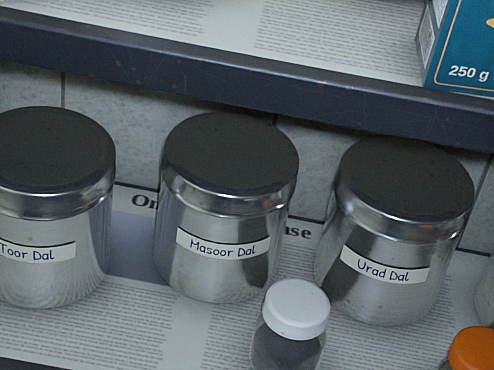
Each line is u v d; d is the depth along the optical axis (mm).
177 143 814
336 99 571
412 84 573
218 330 832
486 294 867
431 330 866
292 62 574
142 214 930
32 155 773
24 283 802
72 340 803
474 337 764
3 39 577
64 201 751
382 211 784
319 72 570
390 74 578
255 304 860
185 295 857
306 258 914
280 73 566
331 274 856
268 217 802
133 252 889
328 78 567
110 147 794
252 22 603
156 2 605
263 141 832
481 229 942
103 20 581
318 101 573
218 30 590
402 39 611
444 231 794
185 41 576
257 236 810
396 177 818
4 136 786
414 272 817
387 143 854
